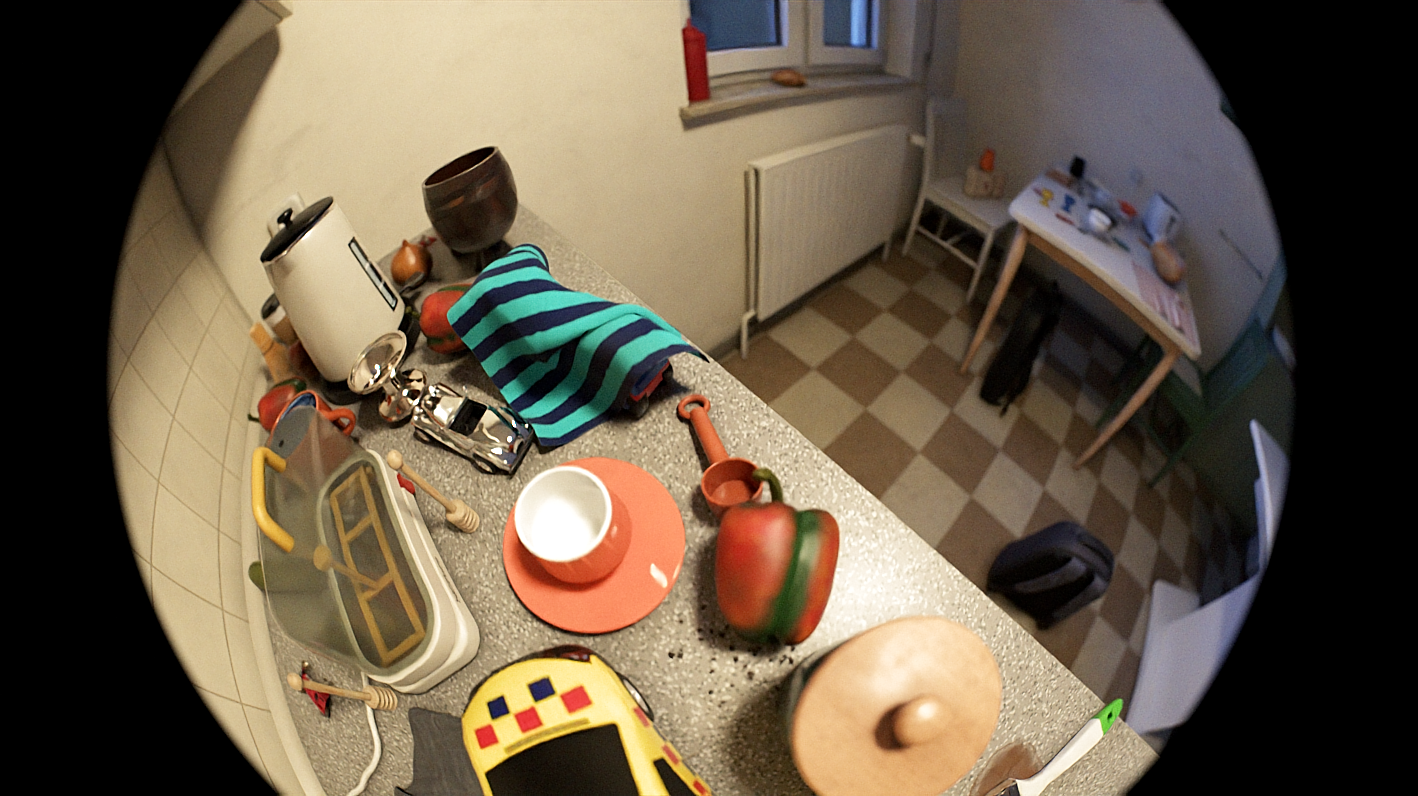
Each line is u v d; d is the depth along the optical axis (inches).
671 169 38.59
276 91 10.77
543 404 14.56
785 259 53.38
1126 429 46.96
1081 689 5.93
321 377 15.64
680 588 10.42
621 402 13.41
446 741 6.72
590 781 4.69
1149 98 26.24
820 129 47.77
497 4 18.12
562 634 9.56
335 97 14.75
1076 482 43.56
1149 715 14.09
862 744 4.66
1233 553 21.67
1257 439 12.17
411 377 14.84
